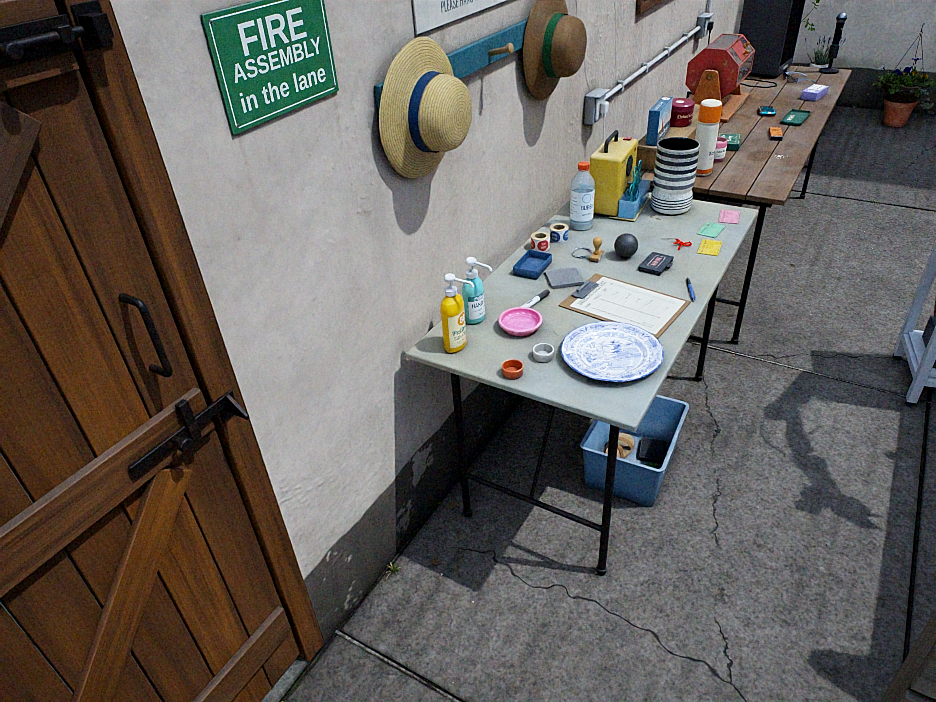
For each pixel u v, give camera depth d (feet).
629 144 7.977
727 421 8.649
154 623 4.585
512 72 6.744
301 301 4.950
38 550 3.624
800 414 8.670
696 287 6.721
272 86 4.177
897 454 8.025
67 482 3.707
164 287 3.981
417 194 5.872
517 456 8.366
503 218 7.417
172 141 3.709
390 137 5.168
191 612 4.867
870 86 17.719
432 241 6.283
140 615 4.367
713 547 7.120
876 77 17.547
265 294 4.618
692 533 7.280
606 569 6.895
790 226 12.830
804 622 6.382
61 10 3.106
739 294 11.032
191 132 3.796
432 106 5.095
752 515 7.424
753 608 6.529
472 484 8.038
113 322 3.732
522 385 5.646
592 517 7.534
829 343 9.832
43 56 3.002
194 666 5.046
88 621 4.113
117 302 3.721
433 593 6.885
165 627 4.683
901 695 3.632
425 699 6.012
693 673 6.058
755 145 9.710
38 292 3.338
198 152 3.870
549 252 7.491
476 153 6.553
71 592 3.955
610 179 7.798
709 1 12.099
